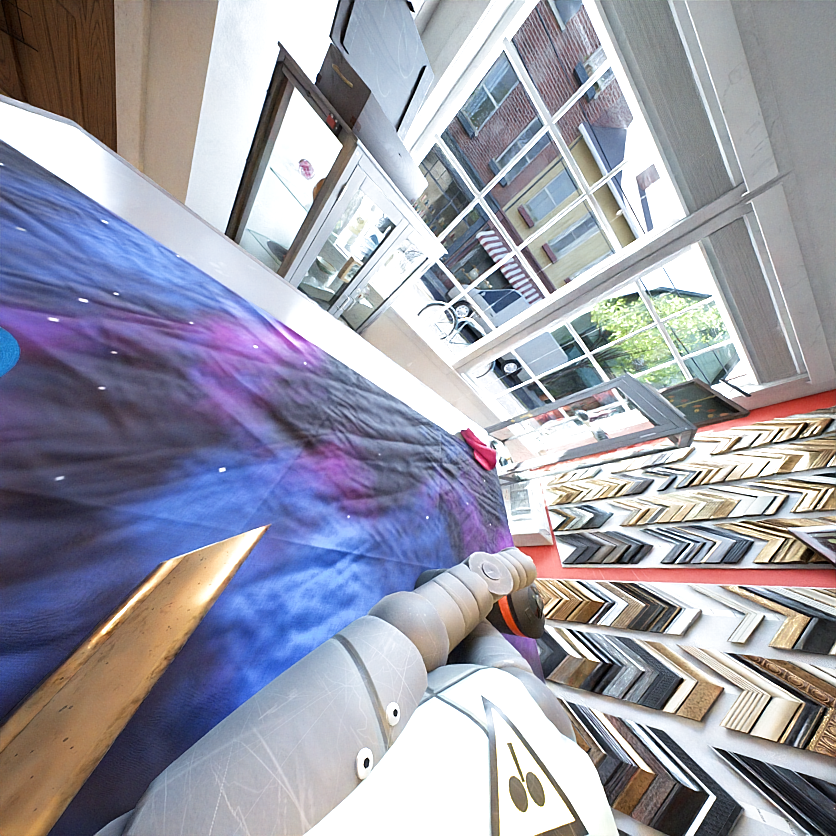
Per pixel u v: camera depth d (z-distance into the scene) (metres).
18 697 0.104
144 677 0.118
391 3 0.650
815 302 1.162
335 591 0.213
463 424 0.683
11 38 0.801
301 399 0.311
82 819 0.099
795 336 1.282
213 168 0.933
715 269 1.164
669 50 0.885
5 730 0.087
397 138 0.763
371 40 0.683
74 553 0.133
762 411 1.495
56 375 0.167
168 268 0.281
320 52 0.819
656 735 0.732
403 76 0.781
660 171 1.080
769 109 0.885
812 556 0.866
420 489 0.378
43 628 0.116
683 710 0.743
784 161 0.945
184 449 0.194
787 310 1.182
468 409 2.165
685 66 0.896
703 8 0.786
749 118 0.886
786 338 1.304
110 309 0.214
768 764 0.612
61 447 0.151
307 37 0.772
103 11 0.700
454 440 0.573
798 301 1.148
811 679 0.675
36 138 0.259
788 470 1.132
